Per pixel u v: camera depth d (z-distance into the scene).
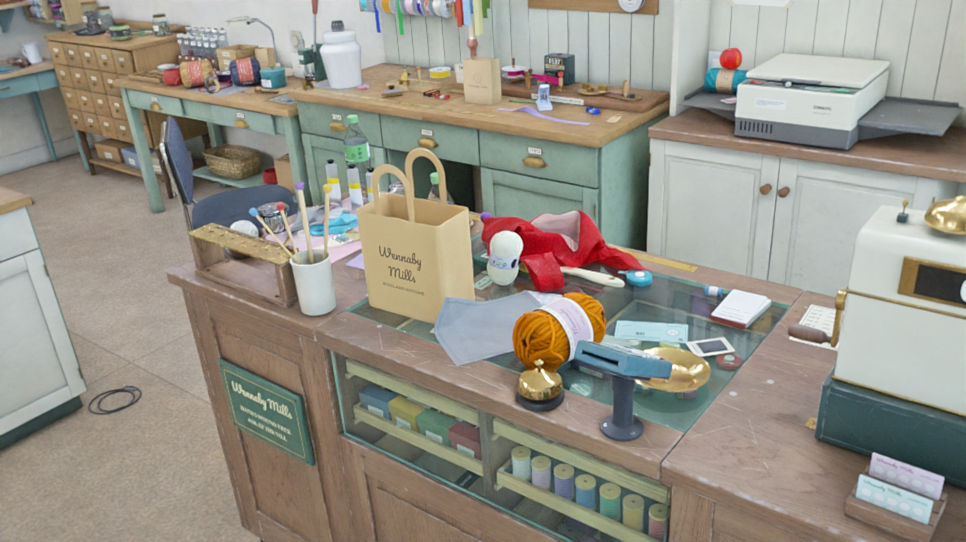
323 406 1.821
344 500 1.931
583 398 1.405
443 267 1.595
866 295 1.147
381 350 1.587
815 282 2.719
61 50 5.186
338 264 1.951
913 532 1.068
